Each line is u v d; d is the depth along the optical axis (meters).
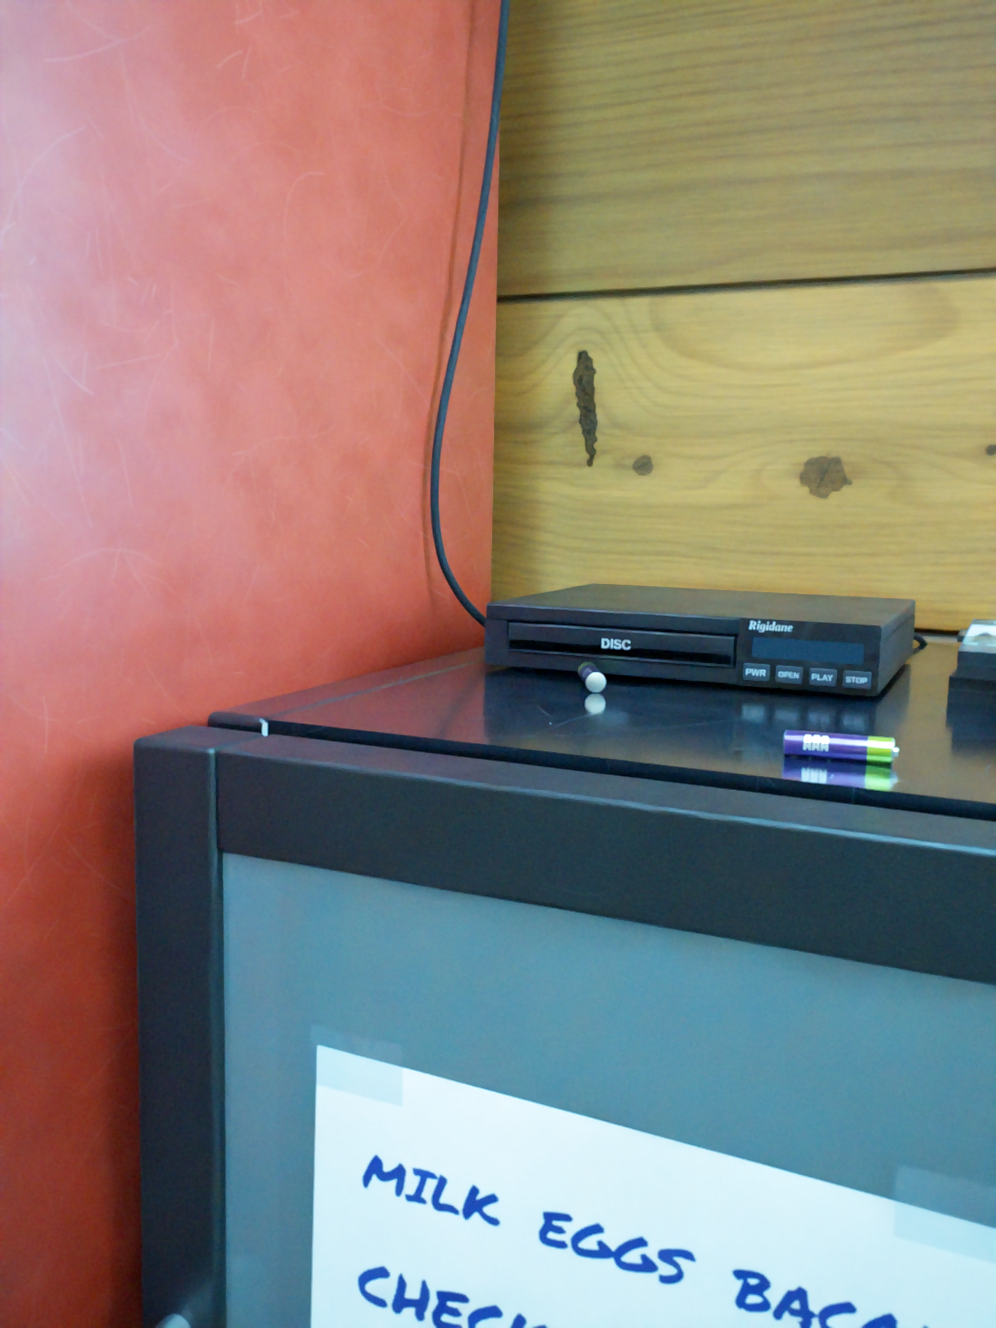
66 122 0.504
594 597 0.778
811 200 0.998
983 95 0.938
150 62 0.545
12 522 0.494
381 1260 0.517
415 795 0.478
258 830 0.512
